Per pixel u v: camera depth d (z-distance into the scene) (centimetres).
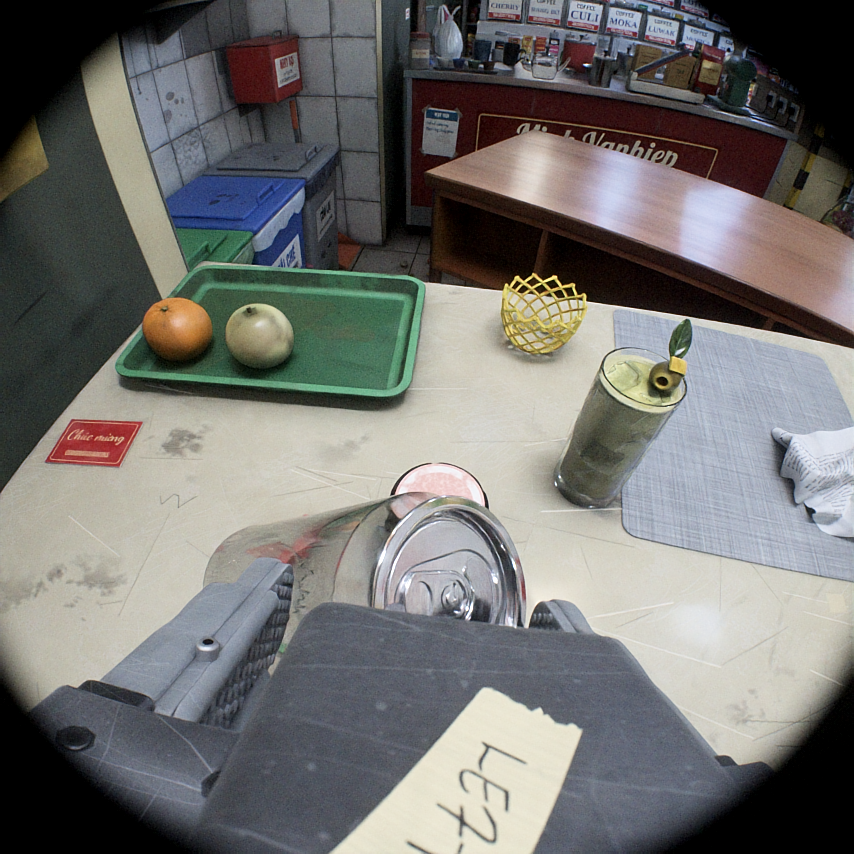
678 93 173.2
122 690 5.8
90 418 46.7
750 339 60.6
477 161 131.1
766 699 29.7
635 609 35.0
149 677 6.3
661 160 196.1
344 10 159.5
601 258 126.7
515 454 45.4
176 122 141.9
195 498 40.6
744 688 30.5
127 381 50.8
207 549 37.3
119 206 61.2
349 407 49.1
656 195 120.6
